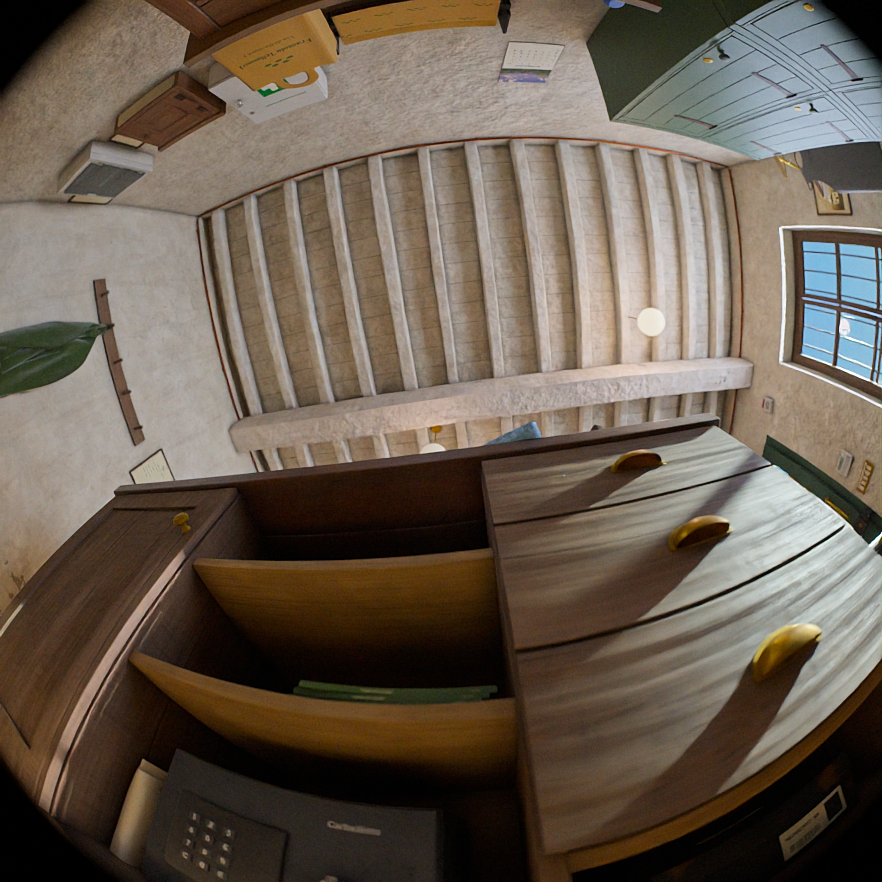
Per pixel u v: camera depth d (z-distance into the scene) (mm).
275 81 497
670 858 99
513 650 284
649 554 344
